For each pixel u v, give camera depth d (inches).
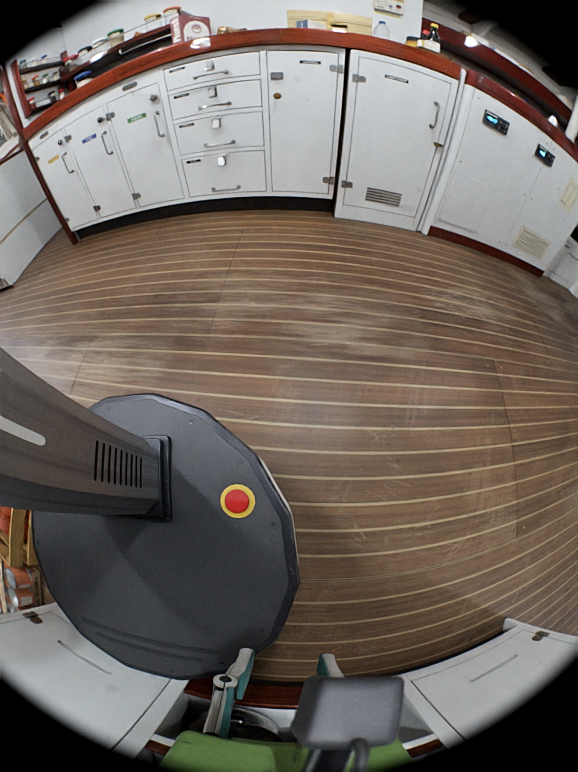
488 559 15.56
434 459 22.04
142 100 20.14
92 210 39.93
